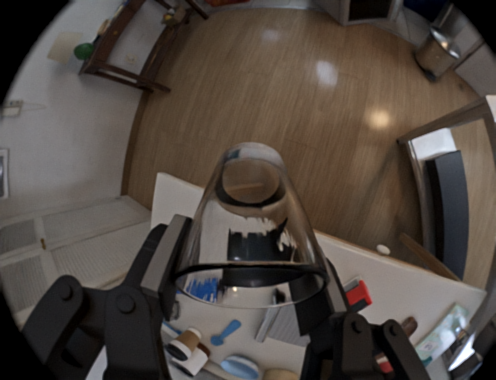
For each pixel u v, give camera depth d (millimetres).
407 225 828
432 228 653
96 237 726
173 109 1190
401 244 849
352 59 787
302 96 924
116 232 875
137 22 659
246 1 872
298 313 65
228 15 953
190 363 317
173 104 1186
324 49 826
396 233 855
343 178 923
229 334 350
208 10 991
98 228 802
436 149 599
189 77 1120
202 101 1110
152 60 949
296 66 901
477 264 575
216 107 1085
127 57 826
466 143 581
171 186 346
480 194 564
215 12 977
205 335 389
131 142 1315
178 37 1115
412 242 684
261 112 1006
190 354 318
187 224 63
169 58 1163
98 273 538
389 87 748
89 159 948
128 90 1037
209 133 1120
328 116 900
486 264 511
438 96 617
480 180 553
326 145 927
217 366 414
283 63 920
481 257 555
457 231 515
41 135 426
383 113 795
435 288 207
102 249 687
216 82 1063
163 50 926
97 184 1099
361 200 906
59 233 538
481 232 567
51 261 362
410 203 810
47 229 484
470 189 611
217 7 963
